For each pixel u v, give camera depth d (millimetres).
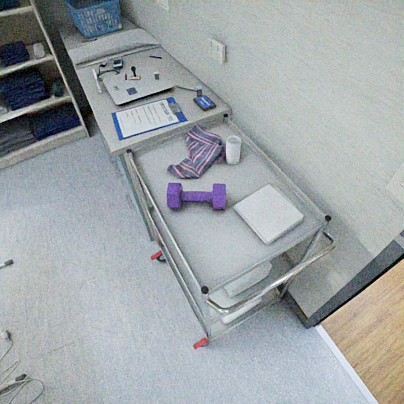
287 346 1415
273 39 822
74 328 1495
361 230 819
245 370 1350
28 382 1315
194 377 1336
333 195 878
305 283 1292
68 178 2247
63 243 1853
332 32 627
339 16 591
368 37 553
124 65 1585
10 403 1252
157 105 1279
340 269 995
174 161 1051
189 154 1074
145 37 1806
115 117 1232
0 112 2059
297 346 1412
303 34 710
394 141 603
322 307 1216
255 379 1321
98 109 1288
